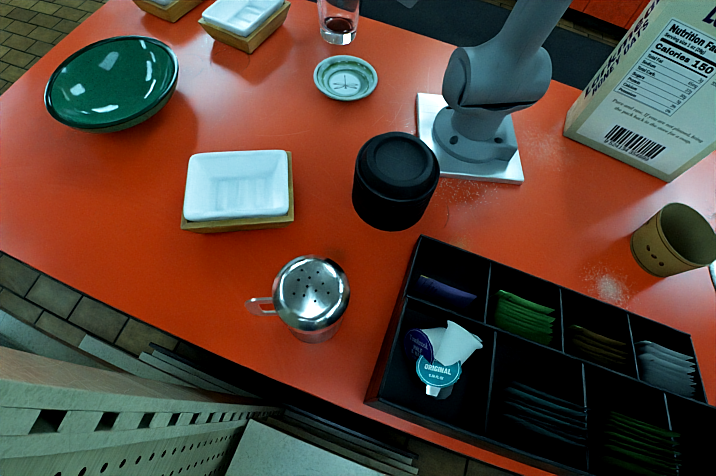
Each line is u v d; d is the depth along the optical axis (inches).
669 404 12.85
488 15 85.70
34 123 18.53
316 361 14.58
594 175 20.53
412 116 21.14
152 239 16.22
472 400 11.95
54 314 45.71
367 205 16.35
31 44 68.37
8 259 48.24
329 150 19.43
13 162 17.31
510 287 16.68
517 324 14.09
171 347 45.61
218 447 19.27
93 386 7.07
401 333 13.23
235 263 16.10
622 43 17.51
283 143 19.36
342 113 20.73
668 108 17.33
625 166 21.15
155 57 19.65
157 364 39.23
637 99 17.75
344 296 12.14
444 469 42.35
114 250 15.80
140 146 18.45
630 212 19.59
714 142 17.50
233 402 18.16
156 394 9.88
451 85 16.17
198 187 15.92
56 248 15.54
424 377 11.26
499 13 86.67
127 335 45.65
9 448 4.92
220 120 19.69
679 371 14.11
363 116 20.77
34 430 5.56
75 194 16.85
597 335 14.30
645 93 17.30
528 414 10.78
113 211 16.65
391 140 16.16
